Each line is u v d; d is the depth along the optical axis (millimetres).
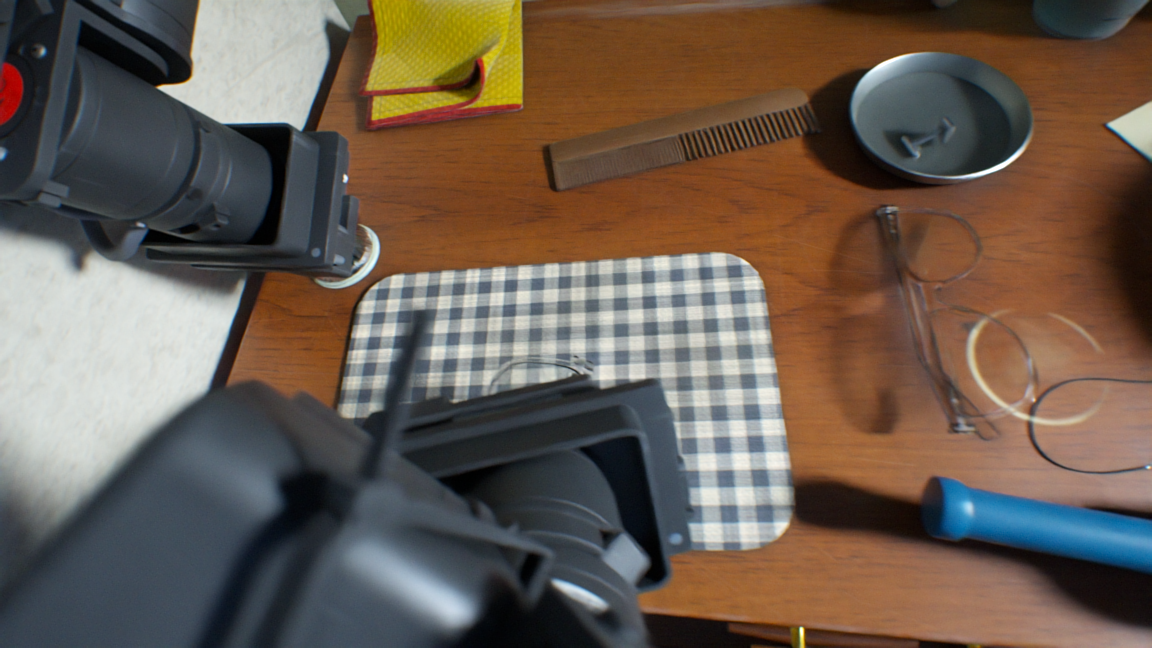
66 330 277
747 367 300
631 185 364
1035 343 287
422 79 418
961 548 254
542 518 144
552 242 355
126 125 200
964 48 372
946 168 333
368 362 335
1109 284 294
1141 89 339
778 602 255
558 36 433
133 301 311
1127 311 287
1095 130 332
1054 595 242
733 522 270
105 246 260
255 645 59
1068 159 327
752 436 285
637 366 309
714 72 395
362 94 422
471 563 81
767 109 369
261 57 404
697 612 258
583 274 339
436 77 417
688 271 329
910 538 258
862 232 326
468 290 346
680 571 266
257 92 401
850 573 256
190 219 241
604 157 373
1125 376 274
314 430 86
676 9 427
